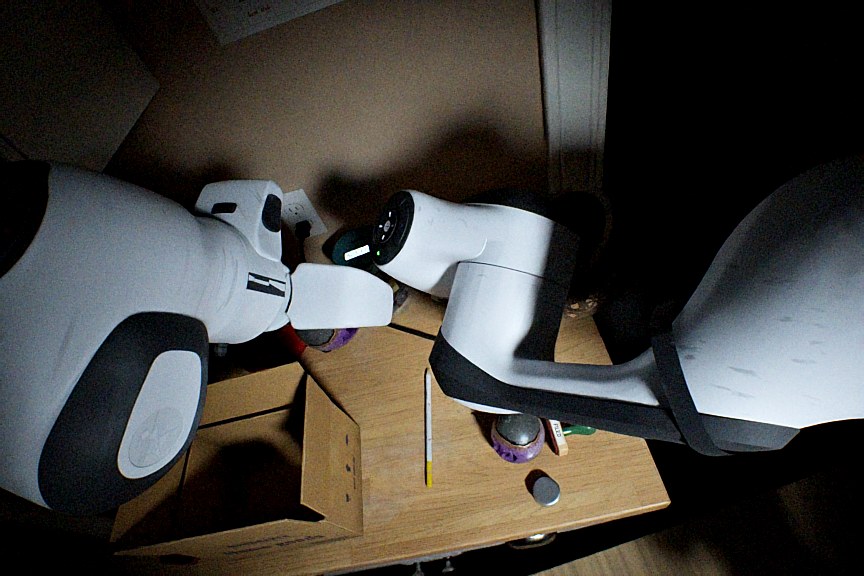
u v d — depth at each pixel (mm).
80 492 191
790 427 178
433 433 691
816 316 149
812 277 150
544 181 840
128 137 657
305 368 830
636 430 216
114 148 489
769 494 652
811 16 1359
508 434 588
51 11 440
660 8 3007
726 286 180
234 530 451
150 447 216
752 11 1616
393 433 707
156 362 210
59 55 439
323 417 581
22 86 389
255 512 672
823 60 1347
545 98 690
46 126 406
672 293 1586
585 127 741
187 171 718
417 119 705
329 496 548
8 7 391
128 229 199
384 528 618
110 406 193
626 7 3135
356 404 756
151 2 527
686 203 1836
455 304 339
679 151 2045
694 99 2268
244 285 280
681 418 193
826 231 149
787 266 158
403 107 686
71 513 198
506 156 784
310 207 807
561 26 603
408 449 684
